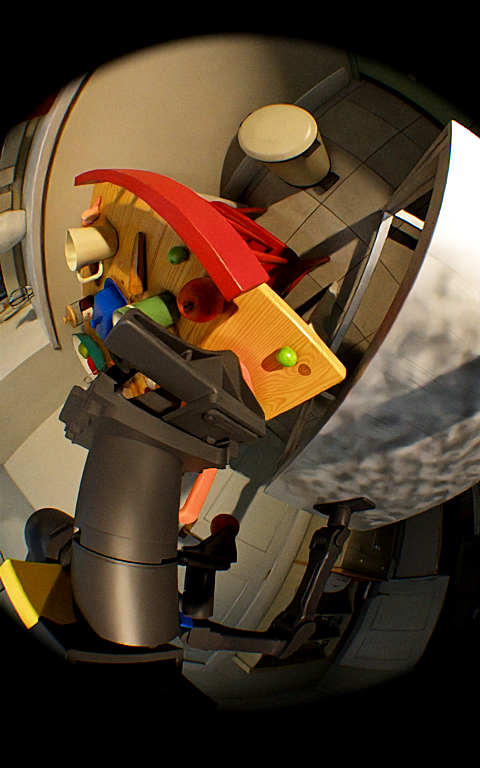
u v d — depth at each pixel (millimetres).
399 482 309
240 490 1228
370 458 312
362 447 307
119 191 221
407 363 197
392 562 1192
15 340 400
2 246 140
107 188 222
